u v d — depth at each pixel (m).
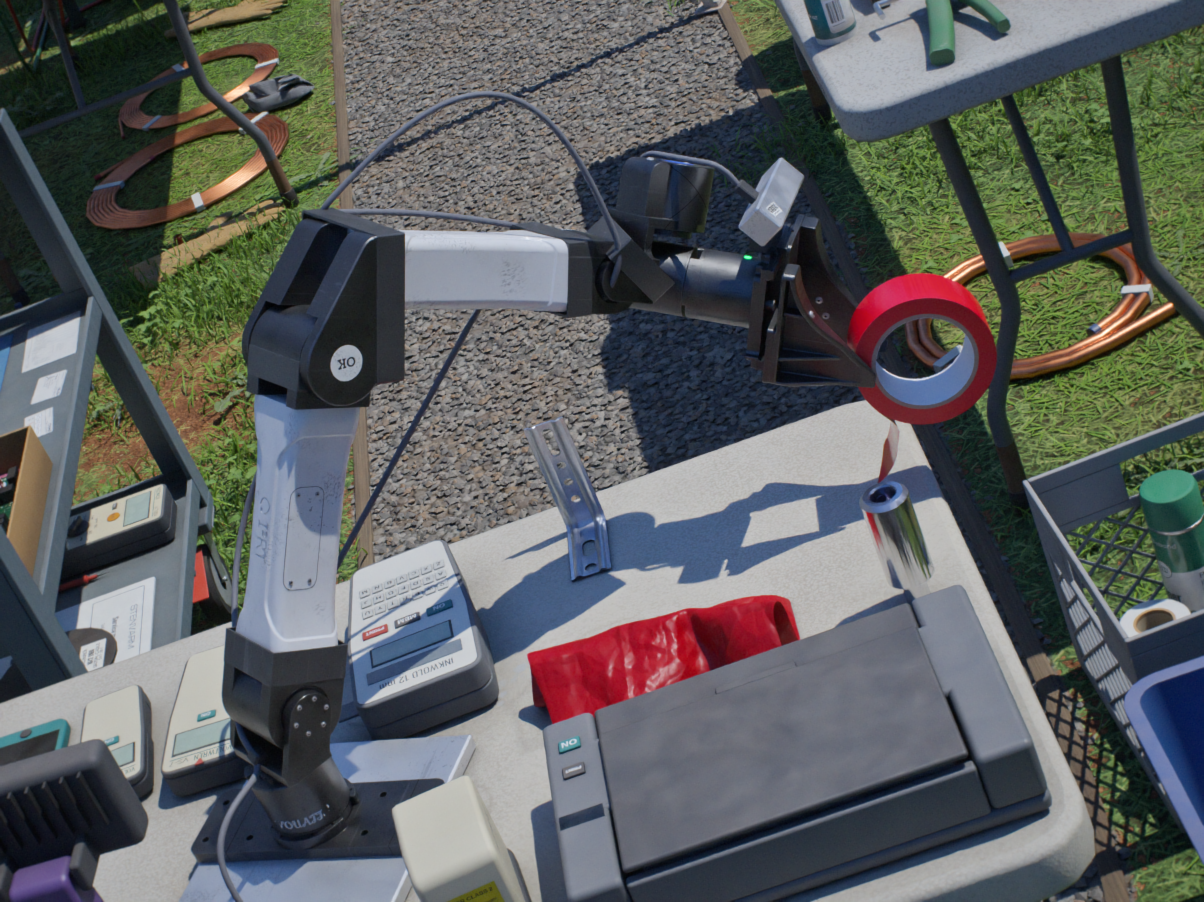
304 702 1.684
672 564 1.923
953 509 3.138
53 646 2.599
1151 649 2.373
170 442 3.410
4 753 2.005
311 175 4.855
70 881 1.541
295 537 1.670
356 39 5.446
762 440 2.033
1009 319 2.920
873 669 1.610
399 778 1.786
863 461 1.954
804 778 1.541
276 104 5.213
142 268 4.690
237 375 4.161
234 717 1.725
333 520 1.687
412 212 1.761
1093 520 2.682
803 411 3.467
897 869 1.545
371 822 1.736
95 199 5.127
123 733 1.942
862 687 1.598
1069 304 3.451
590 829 1.580
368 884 1.694
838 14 2.652
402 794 1.751
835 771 1.536
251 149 5.084
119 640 3.169
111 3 6.332
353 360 1.642
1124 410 3.188
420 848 1.562
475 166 4.614
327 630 1.699
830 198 3.994
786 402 3.494
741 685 1.645
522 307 1.756
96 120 5.577
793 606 1.821
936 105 2.512
